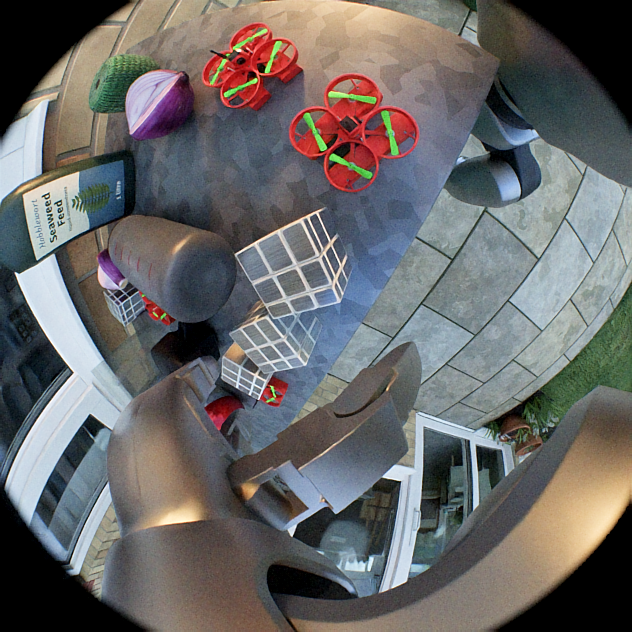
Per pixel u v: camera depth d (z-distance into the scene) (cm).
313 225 12.2
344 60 8.1
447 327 114.0
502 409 140.4
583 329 75.4
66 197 9.1
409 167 12.0
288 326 17.8
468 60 5.1
